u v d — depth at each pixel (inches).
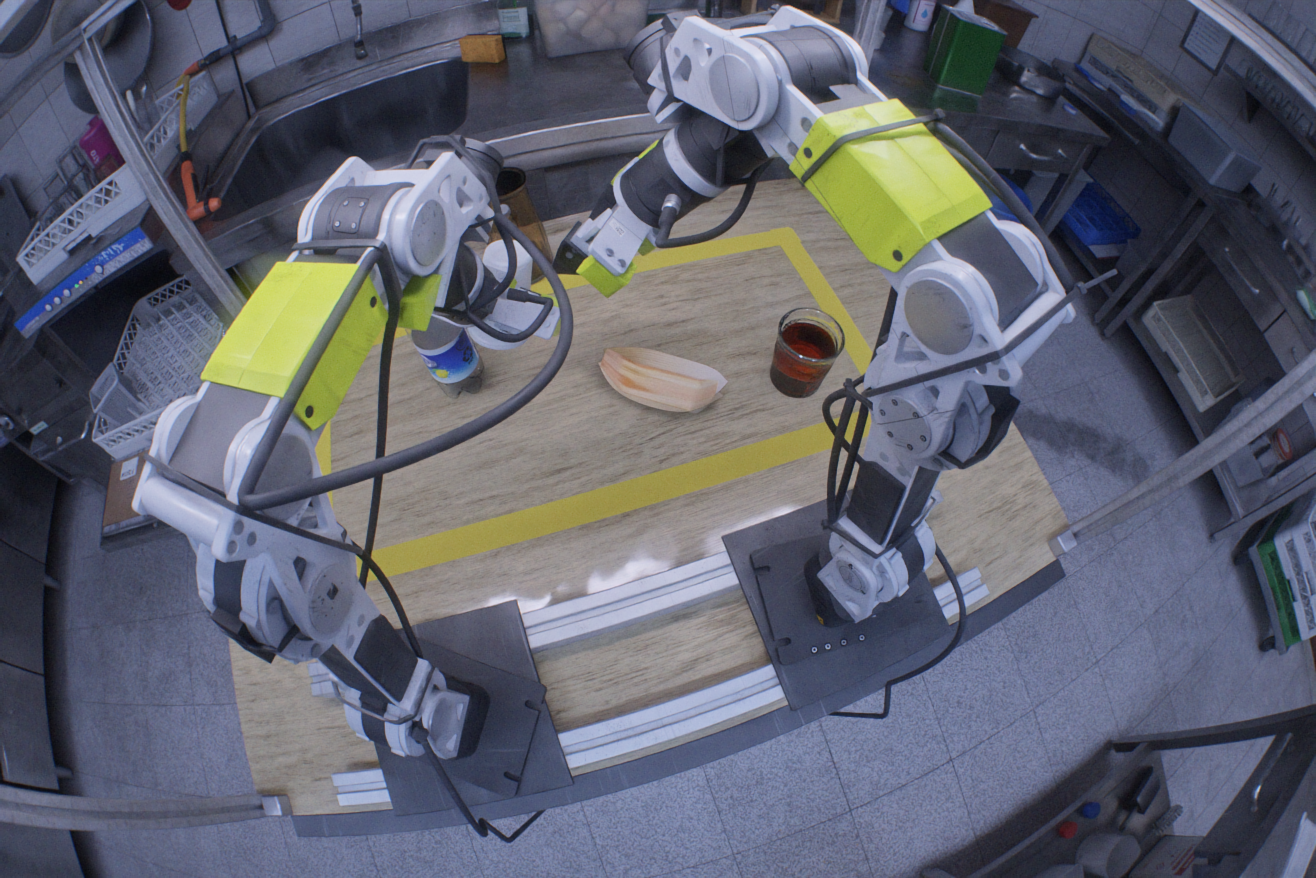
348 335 8.38
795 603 20.65
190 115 27.00
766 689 19.49
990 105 39.42
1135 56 55.67
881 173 8.05
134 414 31.51
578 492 24.86
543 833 38.18
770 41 8.14
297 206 27.96
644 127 33.10
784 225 34.92
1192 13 39.23
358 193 9.04
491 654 19.30
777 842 38.72
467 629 19.70
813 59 8.41
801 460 26.24
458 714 15.34
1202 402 55.31
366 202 8.92
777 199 36.39
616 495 24.89
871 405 11.53
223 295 25.59
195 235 21.50
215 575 6.89
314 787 16.61
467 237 13.67
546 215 38.28
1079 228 72.19
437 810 15.82
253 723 17.51
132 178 20.91
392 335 9.91
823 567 19.17
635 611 20.80
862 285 32.50
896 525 14.15
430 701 13.20
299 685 18.97
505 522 23.91
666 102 11.54
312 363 6.80
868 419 27.59
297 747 17.43
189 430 6.49
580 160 35.69
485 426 7.76
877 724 44.53
